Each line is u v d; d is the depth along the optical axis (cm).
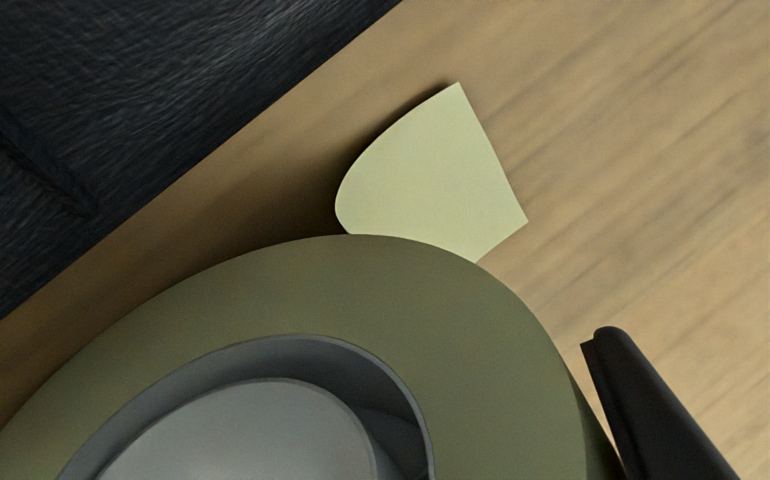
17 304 8.2
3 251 7.9
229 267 9.9
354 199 10.2
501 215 11.3
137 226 9.8
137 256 9.9
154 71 7.4
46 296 9.8
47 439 9.5
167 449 9.2
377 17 8.3
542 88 10.8
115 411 9.3
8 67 7.1
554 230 11.7
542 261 11.9
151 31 7.0
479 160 10.9
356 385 9.2
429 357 8.2
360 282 9.0
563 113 11.1
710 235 12.7
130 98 7.5
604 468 7.4
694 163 12.1
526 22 10.4
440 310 8.4
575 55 10.8
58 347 10.0
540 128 11.0
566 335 12.6
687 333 13.3
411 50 10.1
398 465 8.9
